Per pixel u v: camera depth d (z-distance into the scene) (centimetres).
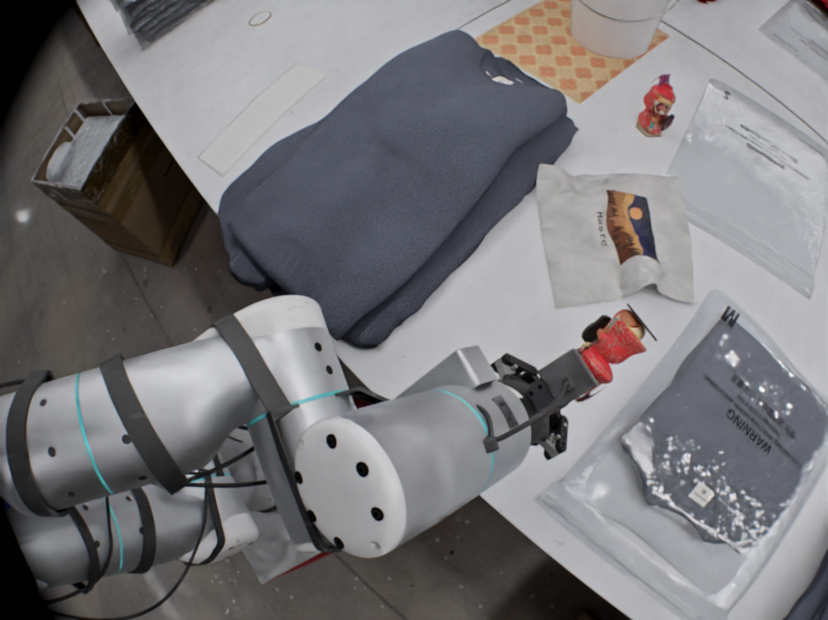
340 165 78.8
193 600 137.4
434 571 148.2
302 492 29.8
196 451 30.3
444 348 80.3
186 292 178.2
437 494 29.6
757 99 102.4
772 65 108.1
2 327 169.4
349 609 142.1
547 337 81.2
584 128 95.8
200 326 173.6
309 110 97.1
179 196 173.3
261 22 109.7
